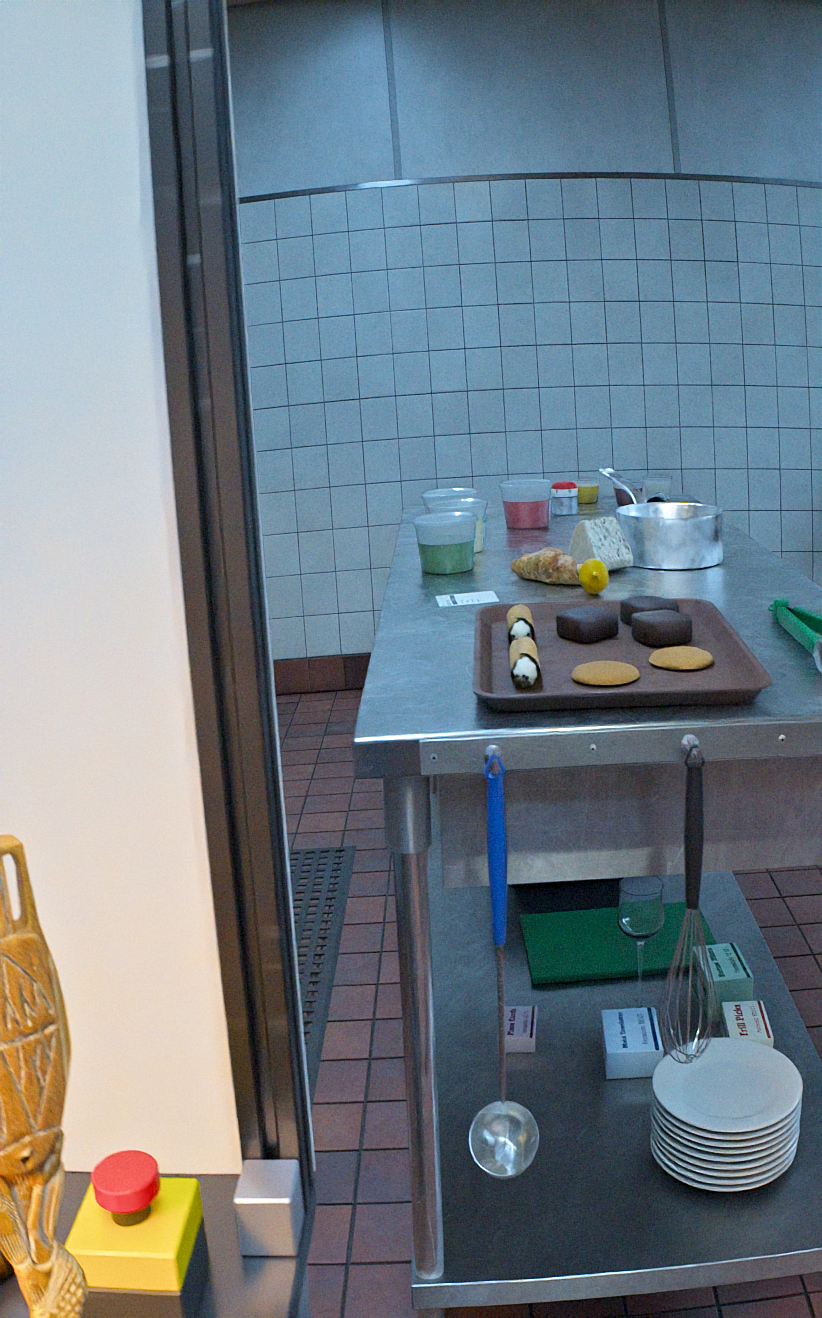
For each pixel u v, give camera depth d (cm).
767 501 488.9
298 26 445.1
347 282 478.0
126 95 60.6
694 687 136.2
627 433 486.7
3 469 67.8
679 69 436.2
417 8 439.0
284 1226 71.5
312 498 506.5
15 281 64.4
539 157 454.9
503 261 470.0
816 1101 177.0
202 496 63.9
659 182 452.9
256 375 492.6
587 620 156.5
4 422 67.0
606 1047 191.0
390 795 135.1
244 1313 68.0
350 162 462.3
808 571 495.8
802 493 486.1
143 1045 78.0
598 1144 175.8
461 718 133.9
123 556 68.8
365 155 460.9
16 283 64.4
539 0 433.1
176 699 71.0
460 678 148.7
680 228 458.0
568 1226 160.0
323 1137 238.4
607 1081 190.3
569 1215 162.1
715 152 445.9
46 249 63.7
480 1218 163.9
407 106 453.0
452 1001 218.7
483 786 145.9
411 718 135.5
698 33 430.0
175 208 58.8
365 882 346.3
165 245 59.5
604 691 130.2
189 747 71.8
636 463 490.1
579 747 128.2
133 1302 65.4
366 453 499.0
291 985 74.0
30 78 60.6
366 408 493.4
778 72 430.8
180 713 71.2
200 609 65.2
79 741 72.3
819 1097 177.8
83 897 75.3
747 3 422.5
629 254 463.8
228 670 67.0
